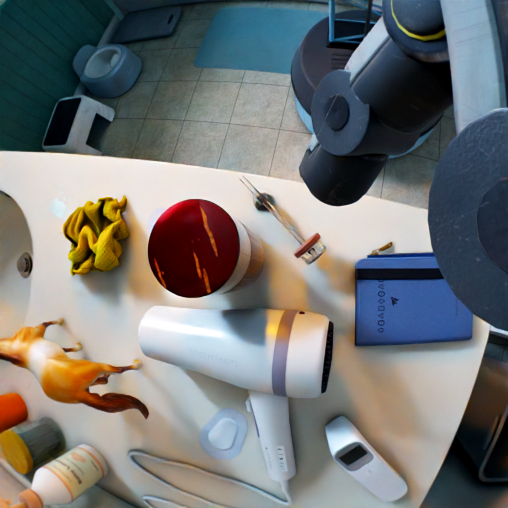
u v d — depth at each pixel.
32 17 0.956
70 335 0.397
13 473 0.306
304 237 0.343
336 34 0.894
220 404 0.343
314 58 0.925
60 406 0.393
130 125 1.408
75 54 1.323
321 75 0.914
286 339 0.255
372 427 0.304
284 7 1.310
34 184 0.445
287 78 1.261
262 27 1.313
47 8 1.008
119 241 0.392
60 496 0.261
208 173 0.375
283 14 1.299
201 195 0.373
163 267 0.246
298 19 1.279
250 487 0.318
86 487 0.306
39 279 0.421
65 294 0.405
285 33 1.283
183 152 1.324
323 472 0.308
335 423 0.297
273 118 1.254
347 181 0.092
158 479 0.344
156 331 0.301
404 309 0.302
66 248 0.413
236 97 1.301
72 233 0.386
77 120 1.233
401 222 0.322
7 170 0.470
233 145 1.278
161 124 1.368
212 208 0.243
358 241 0.330
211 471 0.336
